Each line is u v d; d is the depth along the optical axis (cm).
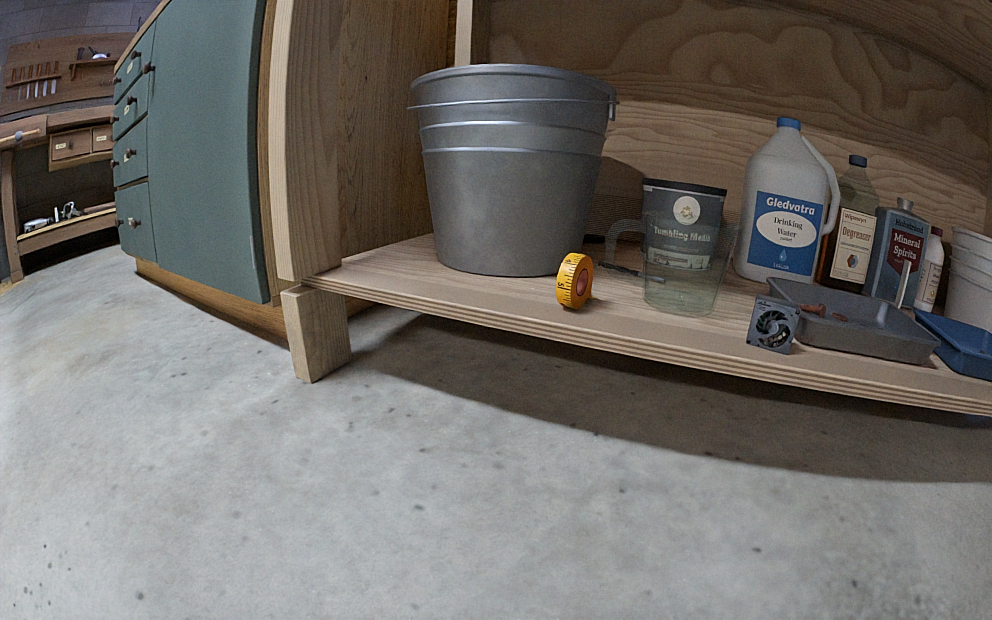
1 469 15.7
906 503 22.8
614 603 22.5
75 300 73.6
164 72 53.3
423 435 42.0
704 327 35.2
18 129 67.8
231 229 51.8
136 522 22.0
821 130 53.5
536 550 27.8
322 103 42.4
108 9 113.2
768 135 59.3
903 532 19.5
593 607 22.3
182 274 66.7
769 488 31.6
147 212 71.3
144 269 97.7
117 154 79.6
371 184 71.0
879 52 39.9
